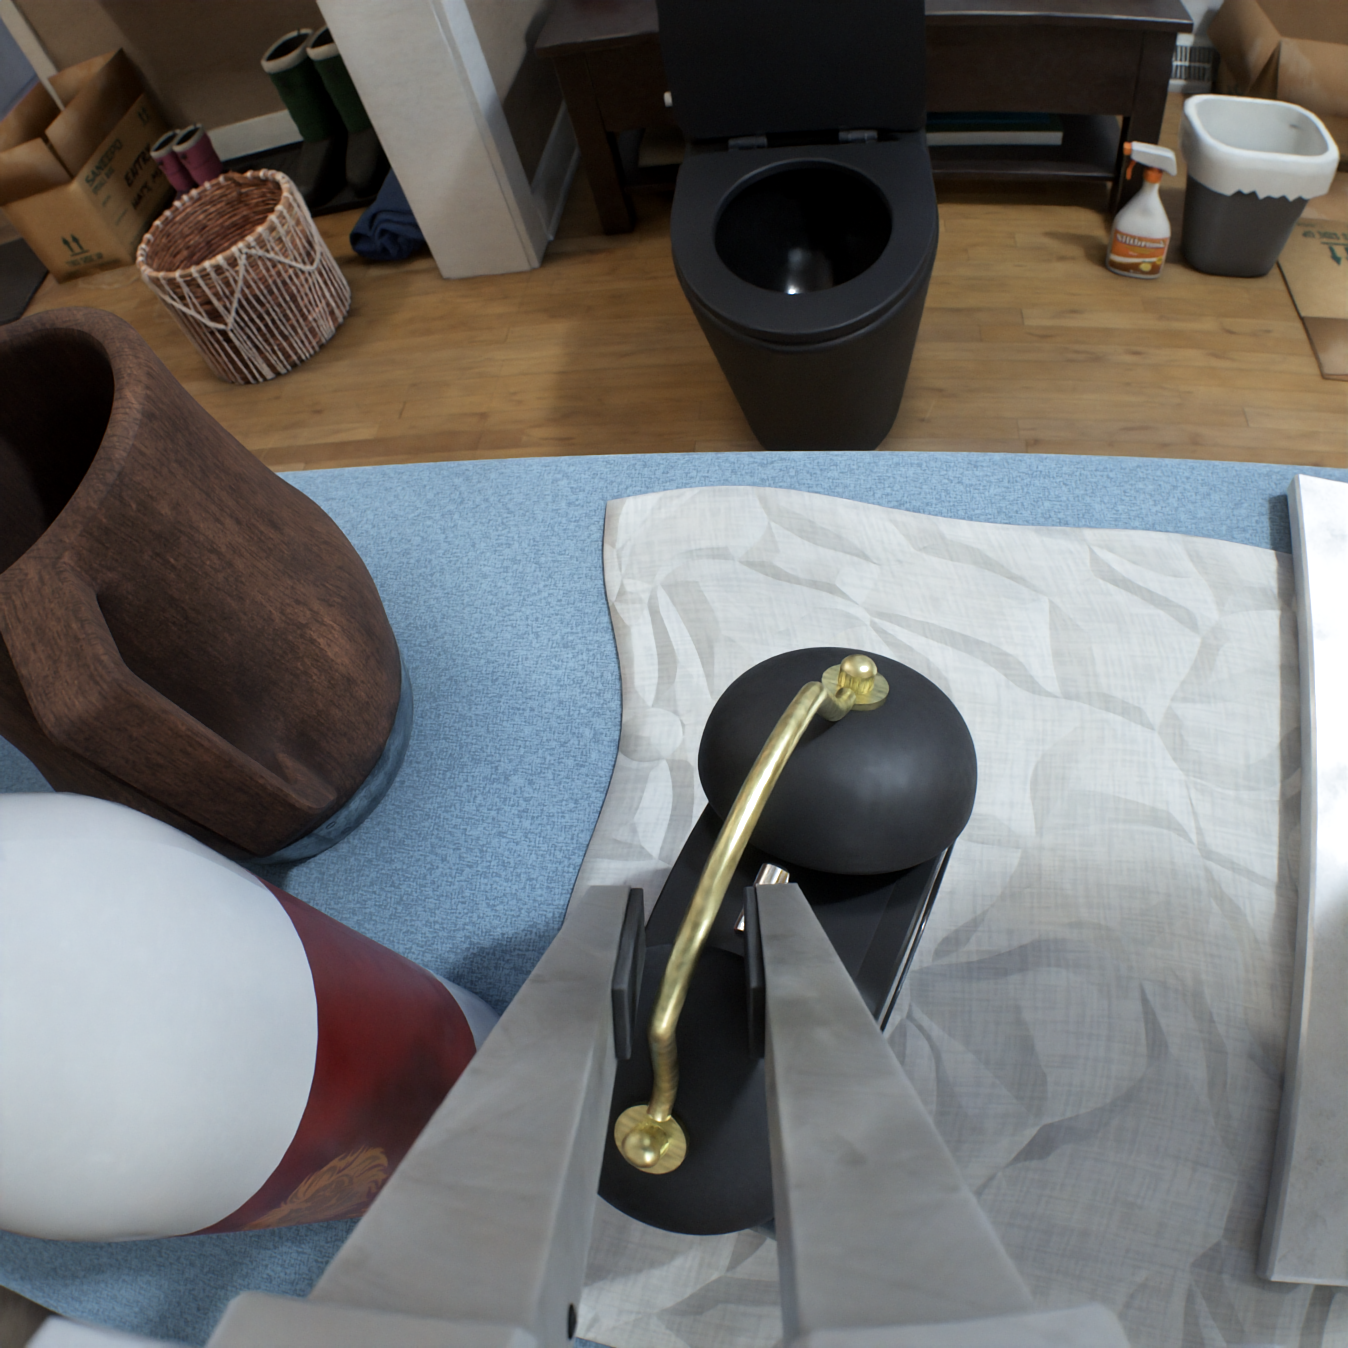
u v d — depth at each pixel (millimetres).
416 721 351
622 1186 147
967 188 1745
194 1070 130
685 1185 142
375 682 299
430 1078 210
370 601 301
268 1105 146
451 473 406
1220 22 1618
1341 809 262
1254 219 1388
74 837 132
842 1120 88
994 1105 256
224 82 2166
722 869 123
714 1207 142
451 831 328
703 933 121
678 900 177
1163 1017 257
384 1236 71
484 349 1745
